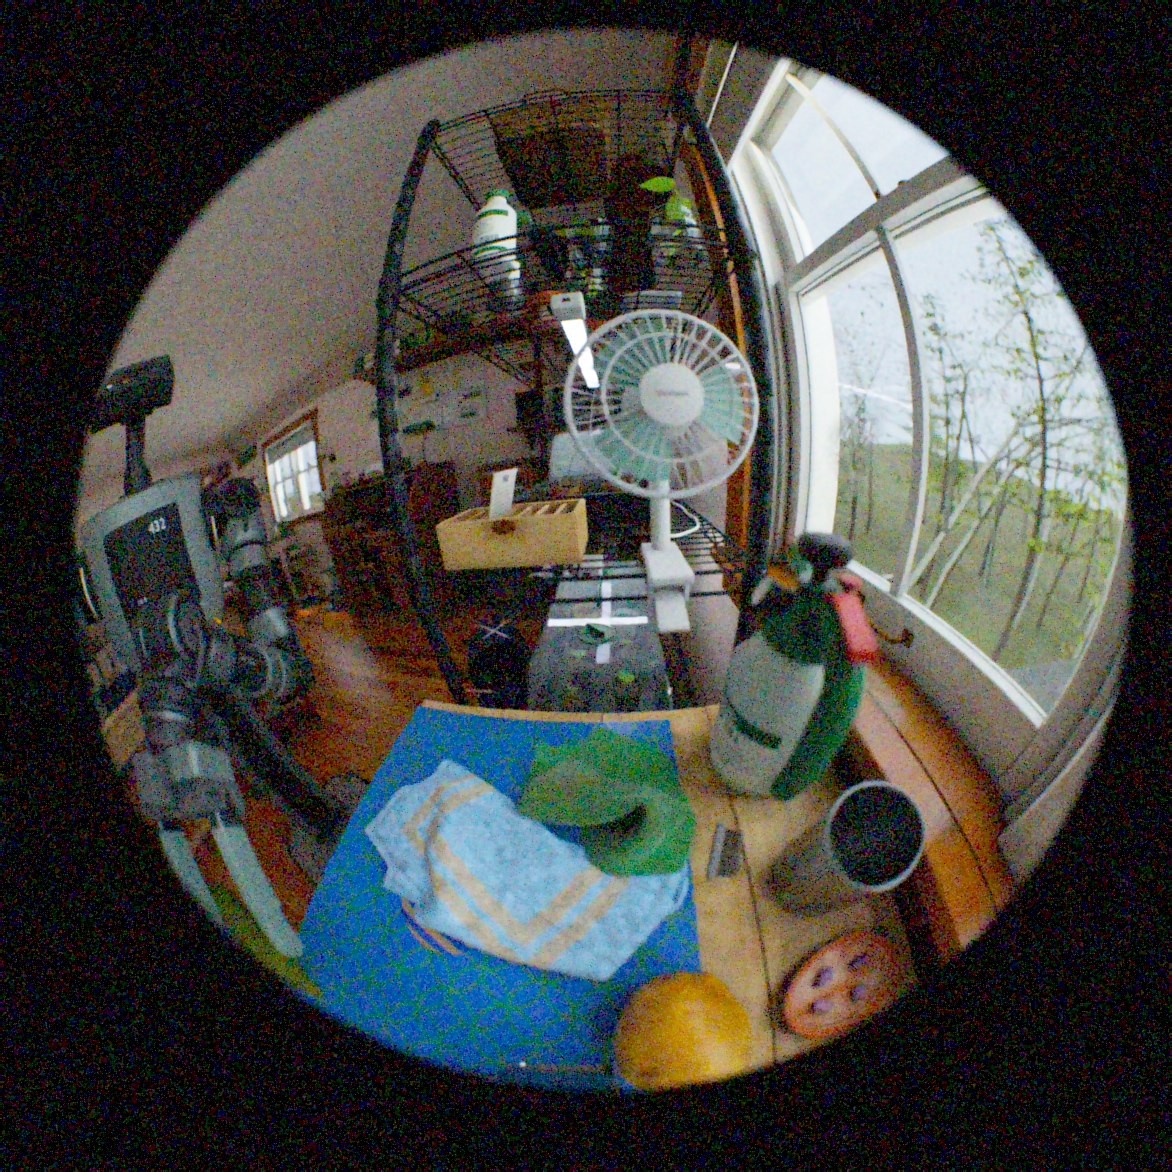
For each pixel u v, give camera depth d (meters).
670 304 0.403
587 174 0.275
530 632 1.925
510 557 0.364
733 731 0.208
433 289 1.294
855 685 0.104
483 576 2.239
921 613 0.208
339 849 0.121
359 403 2.033
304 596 2.506
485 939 0.081
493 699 1.196
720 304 0.442
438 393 2.032
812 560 0.164
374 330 1.524
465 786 0.217
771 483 0.273
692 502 0.990
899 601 0.240
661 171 0.387
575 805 0.194
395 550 1.782
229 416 1.287
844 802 0.121
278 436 2.063
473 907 0.106
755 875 0.133
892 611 0.249
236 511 0.254
